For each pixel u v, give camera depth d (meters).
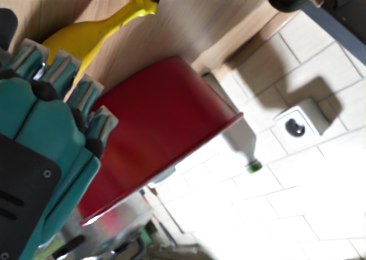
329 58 0.589
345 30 0.434
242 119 0.728
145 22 0.274
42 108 0.123
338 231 0.784
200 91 0.404
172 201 1.385
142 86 0.382
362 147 0.629
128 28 0.264
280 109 0.726
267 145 0.811
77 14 0.200
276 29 0.630
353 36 0.430
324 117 0.651
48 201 0.124
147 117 0.375
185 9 0.304
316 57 0.605
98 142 0.134
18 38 0.185
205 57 0.562
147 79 0.386
